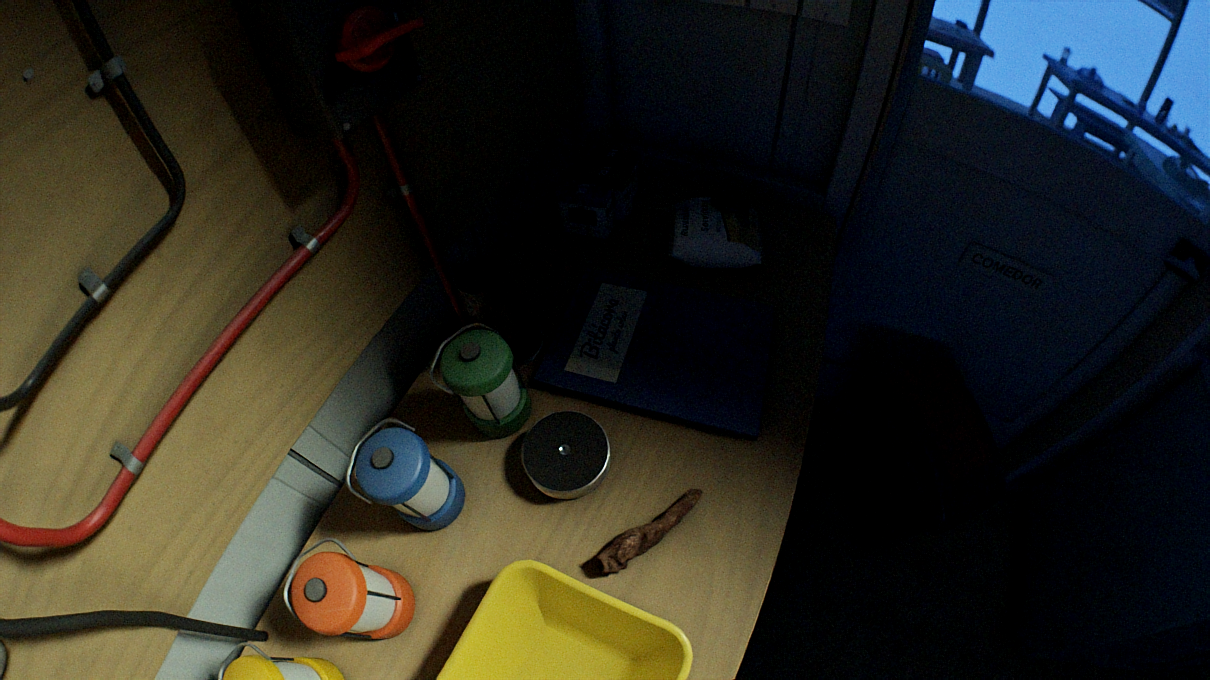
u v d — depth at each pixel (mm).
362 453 400
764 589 398
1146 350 542
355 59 264
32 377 151
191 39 201
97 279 193
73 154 155
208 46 215
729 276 660
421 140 464
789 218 732
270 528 473
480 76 510
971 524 1082
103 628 204
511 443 531
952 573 1007
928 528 777
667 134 889
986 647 834
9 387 141
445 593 426
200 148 245
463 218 585
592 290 650
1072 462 835
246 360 342
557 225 771
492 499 490
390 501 378
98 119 163
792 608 1059
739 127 800
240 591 431
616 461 505
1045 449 882
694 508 461
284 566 504
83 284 184
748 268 667
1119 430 718
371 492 376
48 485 171
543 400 564
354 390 575
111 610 198
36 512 159
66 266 172
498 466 515
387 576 404
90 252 187
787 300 622
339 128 290
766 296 630
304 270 379
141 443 240
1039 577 797
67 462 187
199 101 229
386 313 505
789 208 749
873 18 486
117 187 194
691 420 512
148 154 208
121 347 225
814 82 656
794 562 1139
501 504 486
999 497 749
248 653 374
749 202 645
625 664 367
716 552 429
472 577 436
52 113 131
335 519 484
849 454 1169
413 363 683
